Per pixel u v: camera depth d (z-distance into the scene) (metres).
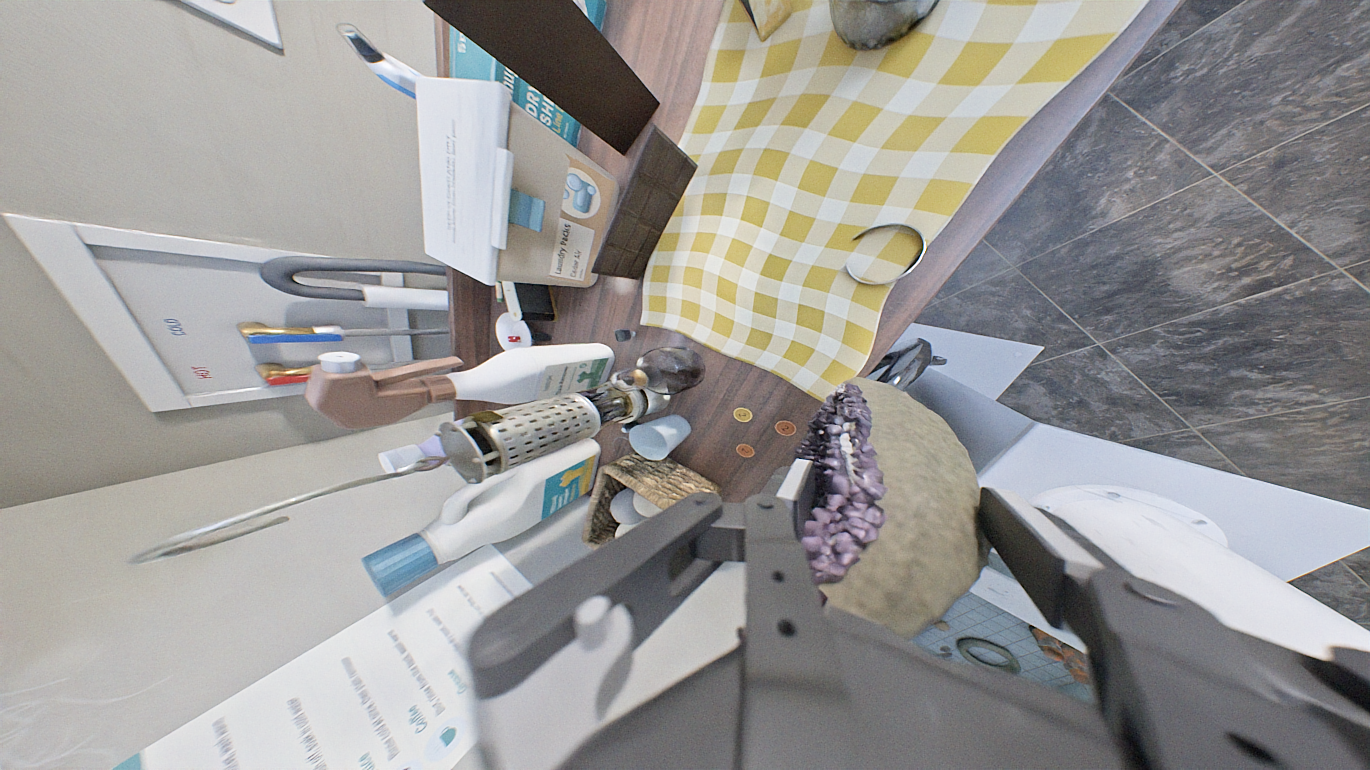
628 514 0.393
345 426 0.218
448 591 0.363
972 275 0.922
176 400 0.367
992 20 0.175
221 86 0.288
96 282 0.290
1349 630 0.148
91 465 0.352
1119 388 0.838
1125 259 0.770
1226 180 0.670
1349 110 0.586
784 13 0.216
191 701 0.245
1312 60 0.590
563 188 0.279
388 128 0.381
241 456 0.451
